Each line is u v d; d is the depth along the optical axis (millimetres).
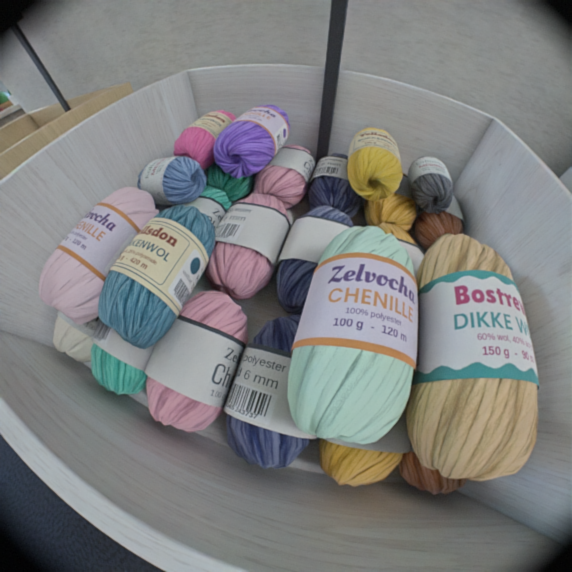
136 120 259
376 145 247
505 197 215
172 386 172
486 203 260
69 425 91
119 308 138
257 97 340
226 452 190
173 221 181
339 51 230
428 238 311
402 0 165
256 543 65
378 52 238
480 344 104
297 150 354
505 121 242
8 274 148
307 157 353
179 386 173
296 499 123
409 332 127
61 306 142
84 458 72
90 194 235
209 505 86
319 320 137
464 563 57
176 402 169
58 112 393
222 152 259
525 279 172
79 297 152
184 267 181
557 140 217
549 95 178
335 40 217
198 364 185
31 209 158
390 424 110
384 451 148
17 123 379
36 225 169
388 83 258
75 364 214
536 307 150
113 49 276
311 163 357
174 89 298
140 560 370
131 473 83
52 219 188
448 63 213
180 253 178
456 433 89
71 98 357
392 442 152
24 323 172
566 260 122
